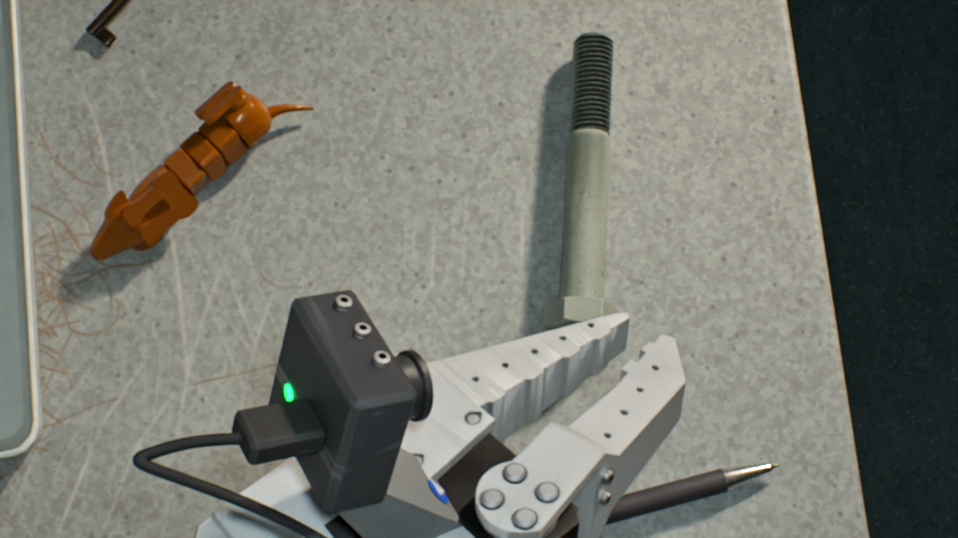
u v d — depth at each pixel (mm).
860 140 1637
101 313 684
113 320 683
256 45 716
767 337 683
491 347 448
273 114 695
